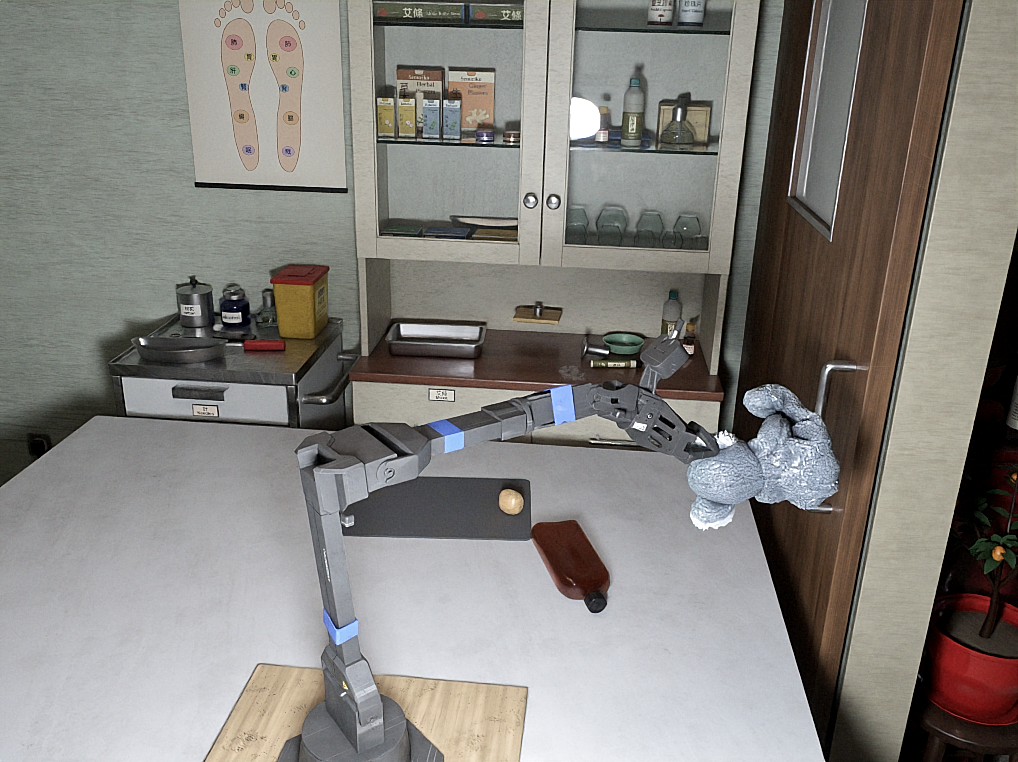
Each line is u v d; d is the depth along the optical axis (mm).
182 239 2604
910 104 1293
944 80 1257
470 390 2253
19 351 2776
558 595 1531
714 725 1254
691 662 1378
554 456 2026
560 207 2164
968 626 1864
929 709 1850
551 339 2529
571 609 1495
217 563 1596
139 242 2618
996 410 2023
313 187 2508
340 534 981
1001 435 1993
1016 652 1789
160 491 1833
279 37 2380
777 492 1271
